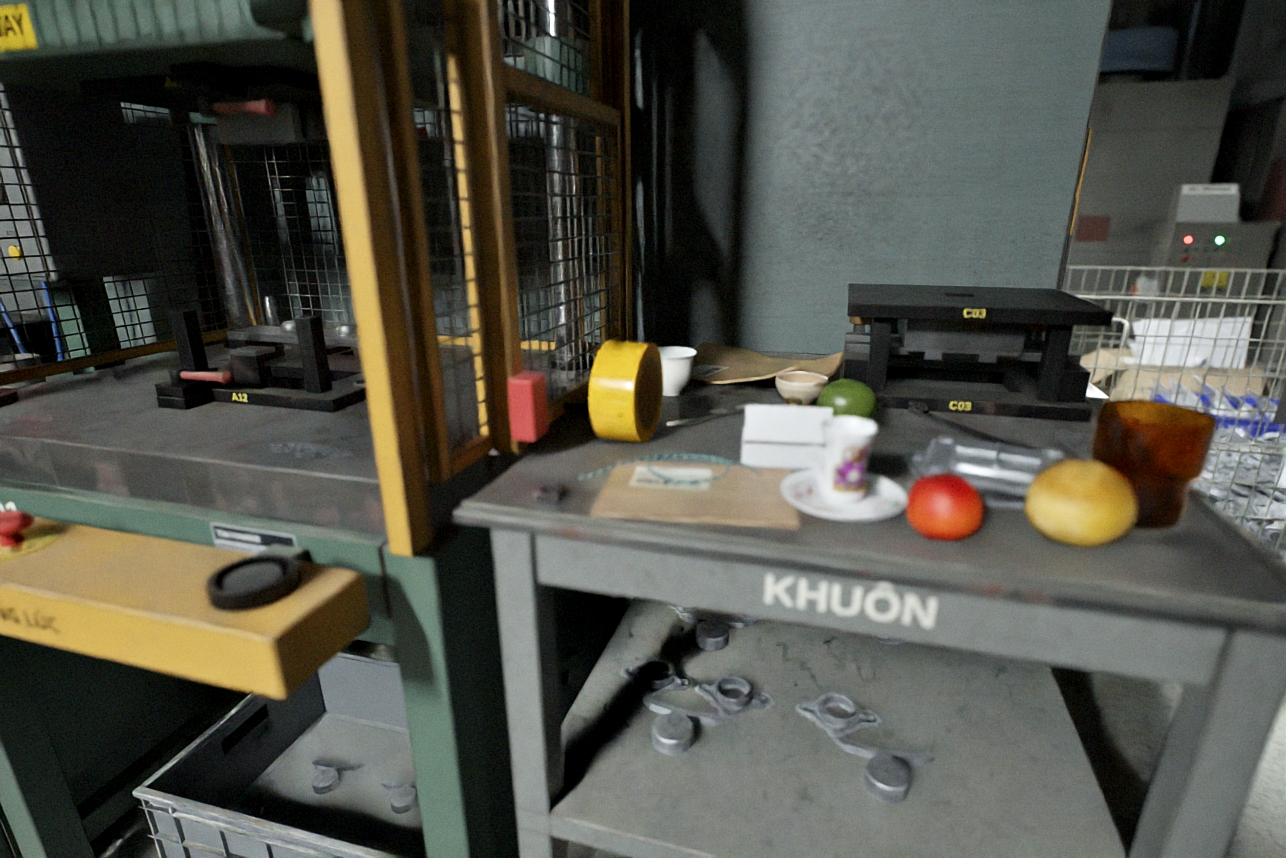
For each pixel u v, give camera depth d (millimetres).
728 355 1166
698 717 815
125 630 571
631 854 678
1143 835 548
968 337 880
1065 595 466
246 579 580
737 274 1194
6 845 1073
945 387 991
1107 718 1543
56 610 590
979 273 1087
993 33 983
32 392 972
